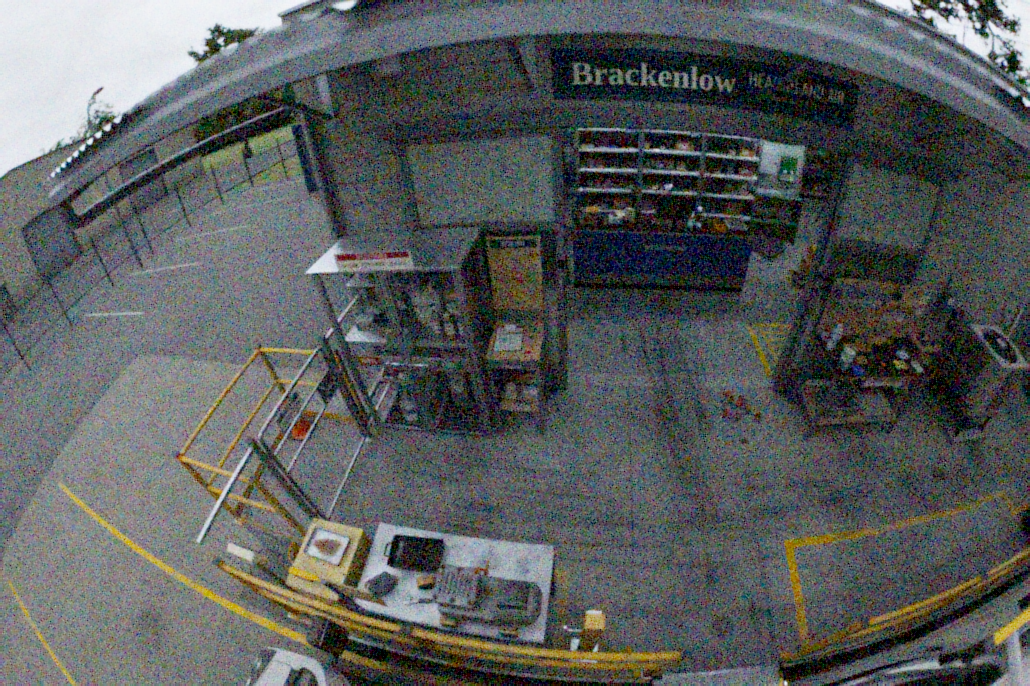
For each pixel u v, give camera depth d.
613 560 2.689
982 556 1.725
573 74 2.365
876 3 1.475
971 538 1.919
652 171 5.946
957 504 2.243
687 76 2.242
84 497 3.484
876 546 2.279
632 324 4.883
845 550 2.348
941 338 3.053
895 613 1.198
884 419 2.992
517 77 2.441
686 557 2.624
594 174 6.545
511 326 3.416
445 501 3.196
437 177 2.901
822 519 2.618
